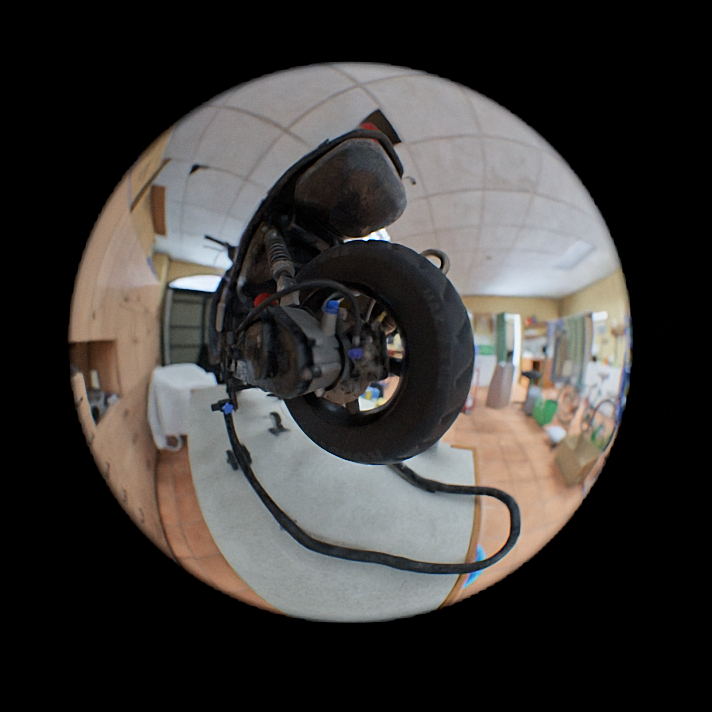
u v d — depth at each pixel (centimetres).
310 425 30.0
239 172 53.7
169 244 92.2
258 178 67.7
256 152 40.8
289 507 23.7
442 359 14.8
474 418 170.0
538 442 65.8
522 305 259.2
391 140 51.1
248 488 26.2
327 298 32.3
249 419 66.3
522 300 257.6
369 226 31.3
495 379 188.8
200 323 197.3
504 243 115.3
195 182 38.1
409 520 19.8
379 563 8.0
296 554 9.9
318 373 16.6
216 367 178.5
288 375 17.4
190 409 57.2
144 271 47.3
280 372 18.5
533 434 82.7
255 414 72.8
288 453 46.9
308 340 17.0
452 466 36.1
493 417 157.3
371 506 26.1
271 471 36.0
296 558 8.8
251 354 20.0
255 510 19.5
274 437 55.6
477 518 12.7
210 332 66.7
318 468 41.1
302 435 60.3
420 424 16.0
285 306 24.8
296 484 32.7
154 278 74.3
